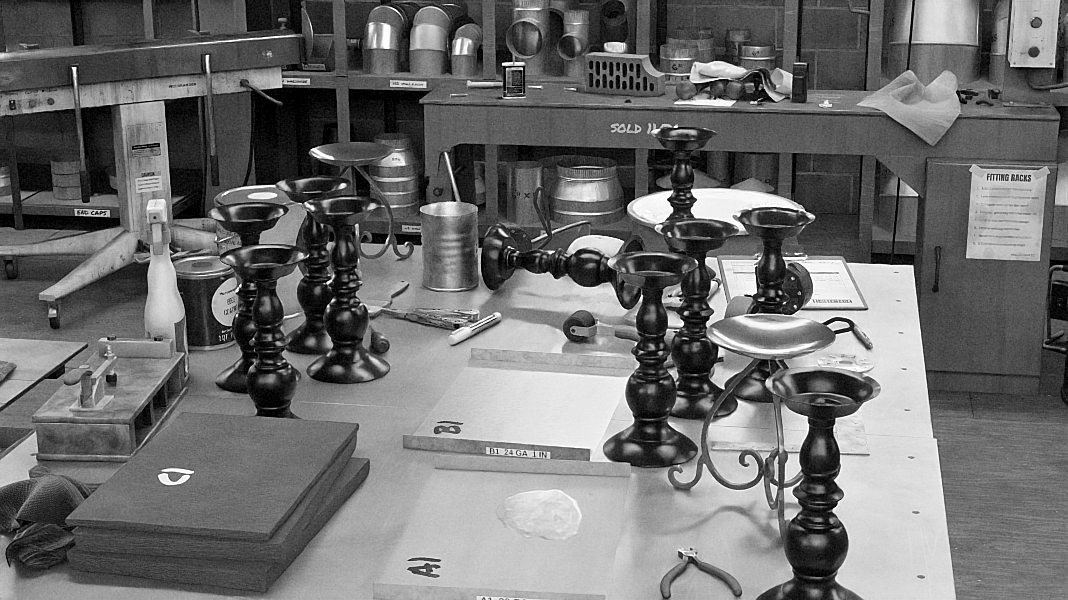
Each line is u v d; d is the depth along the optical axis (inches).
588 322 103.65
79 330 233.35
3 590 72.38
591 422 90.59
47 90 239.82
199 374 98.57
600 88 213.74
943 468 184.37
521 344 103.31
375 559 74.95
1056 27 196.60
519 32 270.87
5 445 133.05
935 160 200.21
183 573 72.60
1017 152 199.76
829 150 203.70
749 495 81.28
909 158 202.26
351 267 96.69
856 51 283.46
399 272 118.62
